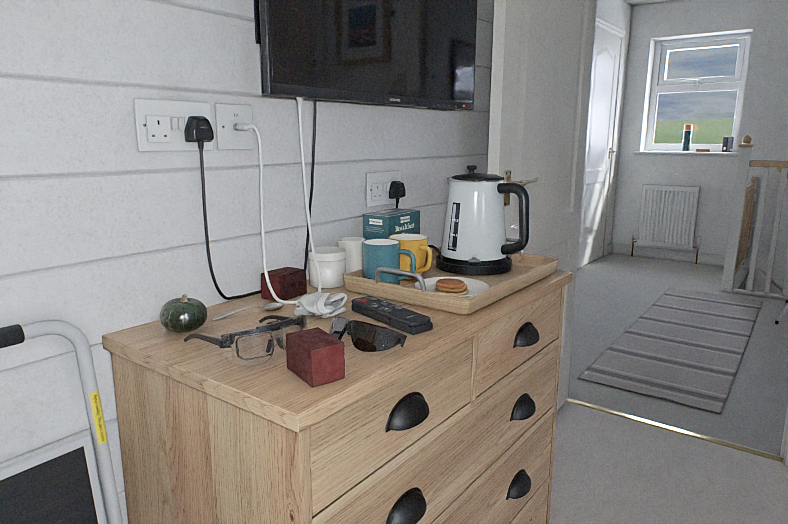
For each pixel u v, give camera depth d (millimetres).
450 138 1748
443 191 1756
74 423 939
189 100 1028
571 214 2233
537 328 1265
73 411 935
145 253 1003
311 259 1207
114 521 936
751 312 3786
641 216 5422
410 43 1296
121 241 962
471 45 1507
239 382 747
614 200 5633
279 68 1004
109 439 991
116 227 952
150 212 996
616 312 3794
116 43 914
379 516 852
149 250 1004
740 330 3434
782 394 2601
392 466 860
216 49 1059
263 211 1096
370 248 1149
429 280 1191
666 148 5438
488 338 1072
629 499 1842
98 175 920
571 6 1952
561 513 1771
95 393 915
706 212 5181
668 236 5313
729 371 2831
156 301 1027
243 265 1174
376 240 1216
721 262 5163
